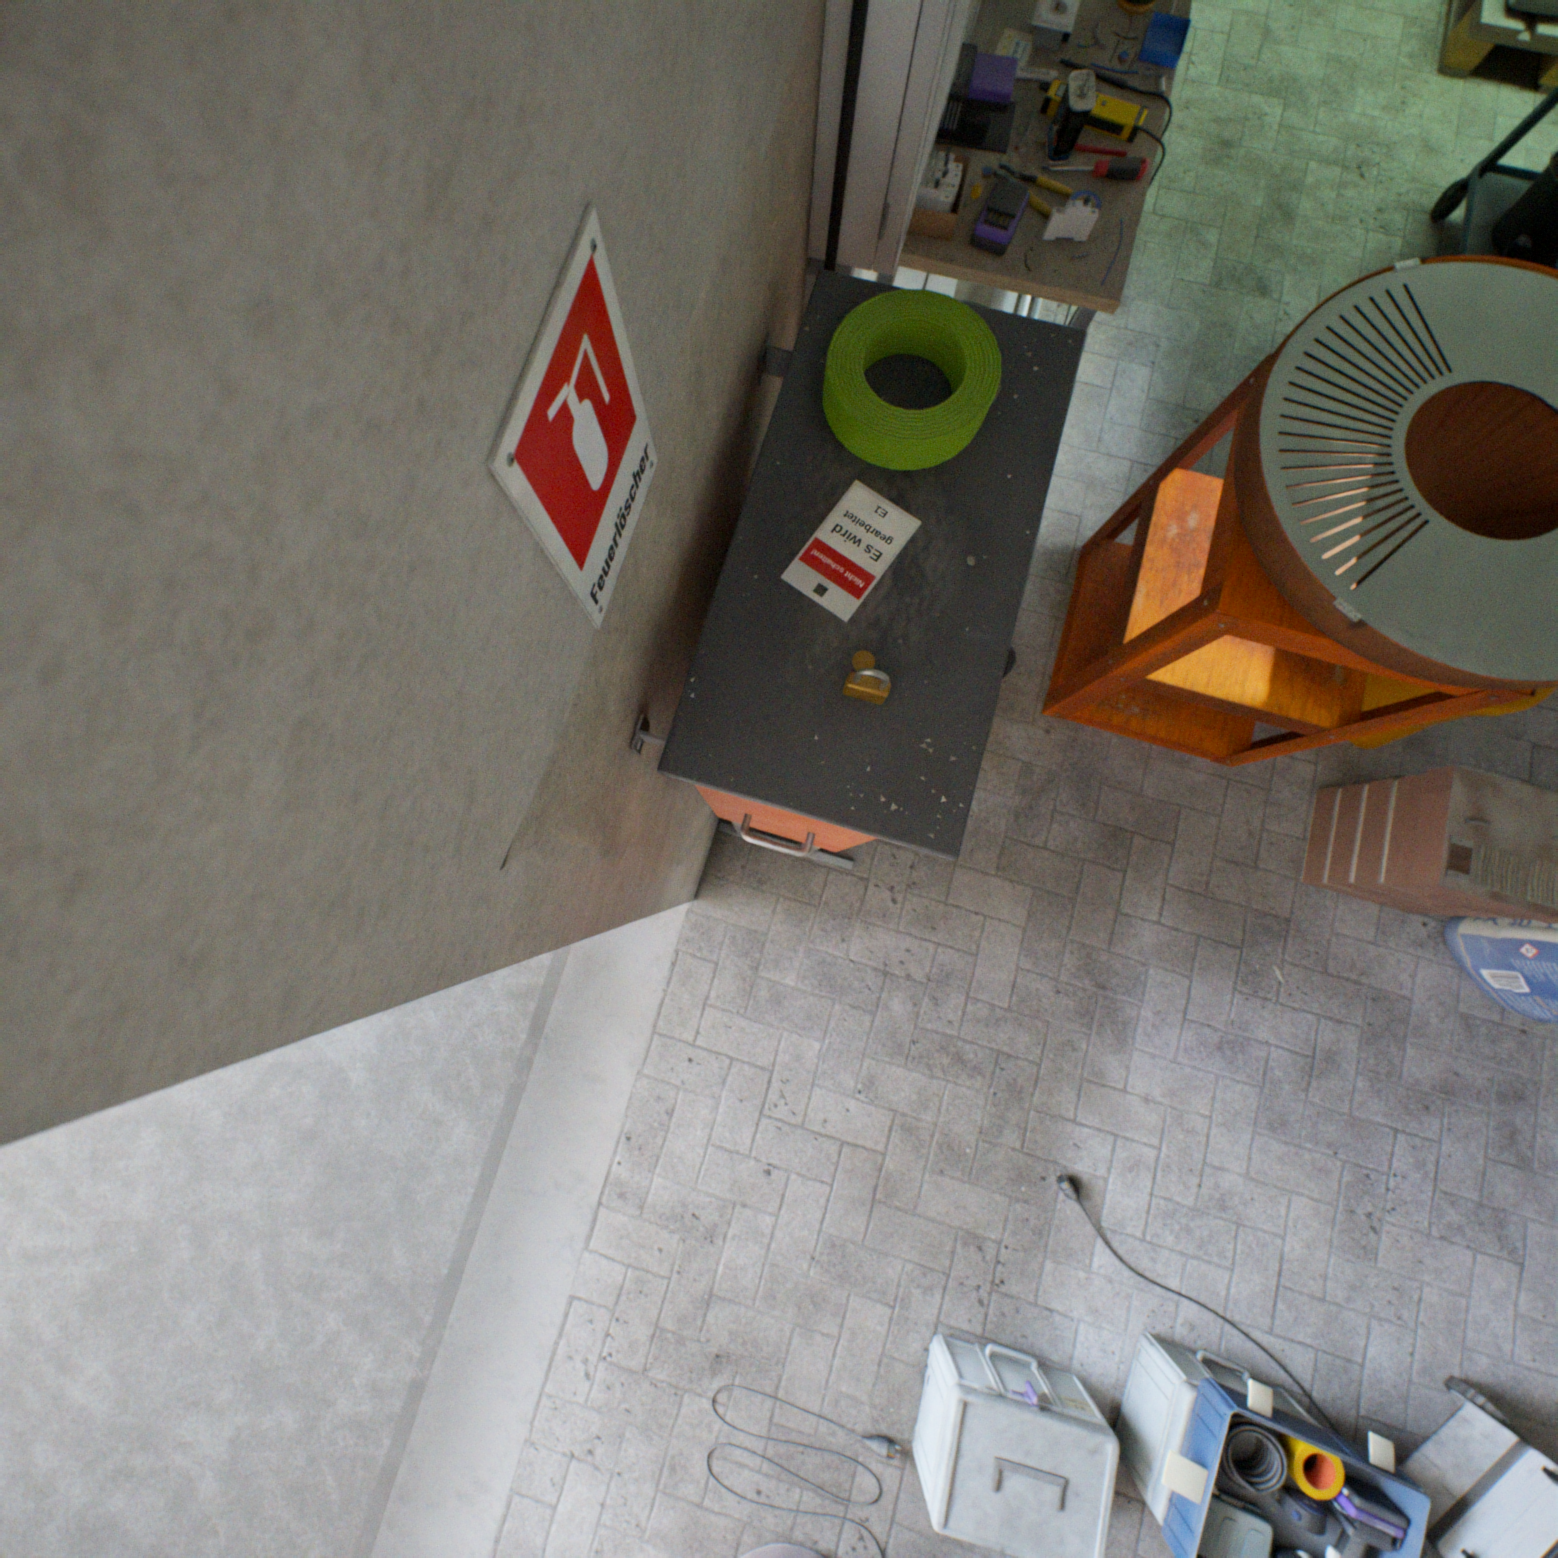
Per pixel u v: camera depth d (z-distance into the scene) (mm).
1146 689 1633
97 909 180
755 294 664
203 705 193
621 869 830
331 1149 1853
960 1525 1488
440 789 340
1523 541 1057
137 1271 1815
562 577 408
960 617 621
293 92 169
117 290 144
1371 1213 1750
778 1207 1792
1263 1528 1420
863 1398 1712
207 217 158
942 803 592
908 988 1877
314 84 173
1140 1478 1553
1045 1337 1723
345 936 295
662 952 1912
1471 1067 1801
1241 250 2242
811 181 764
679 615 737
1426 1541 1468
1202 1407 1479
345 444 217
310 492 209
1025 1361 1695
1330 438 1098
